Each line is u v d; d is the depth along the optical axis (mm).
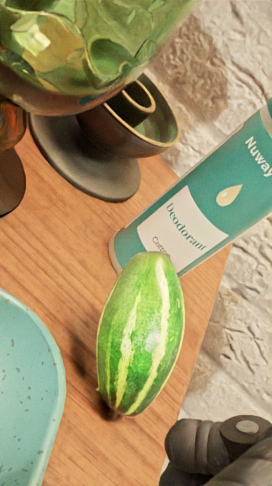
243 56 364
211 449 130
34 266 253
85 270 276
